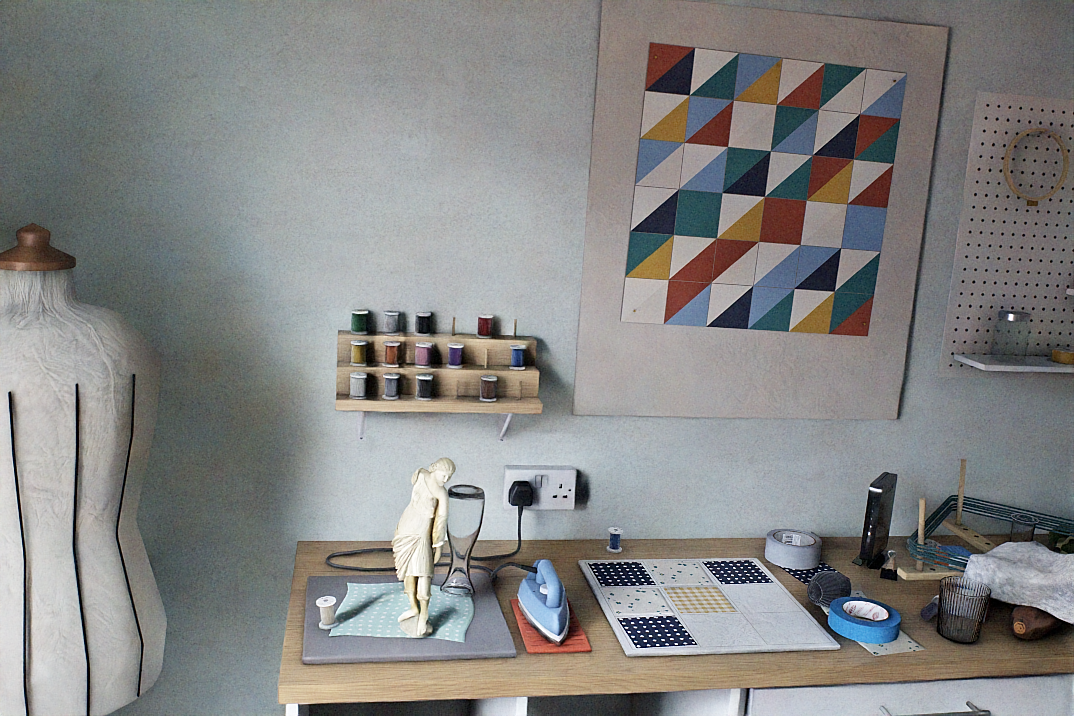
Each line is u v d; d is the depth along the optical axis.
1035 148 2.086
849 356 2.118
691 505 2.145
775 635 1.694
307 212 1.883
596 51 1.911
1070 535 2.060
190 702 2.048
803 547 1.991
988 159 2.073
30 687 1.422
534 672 1.542
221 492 1.967
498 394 1.916
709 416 2.092
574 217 1.971
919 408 2.189
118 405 1.453
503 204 1.942
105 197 1.817
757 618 1.754
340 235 1.902
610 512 2.116
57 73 1.759
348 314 1.936
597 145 1.934
